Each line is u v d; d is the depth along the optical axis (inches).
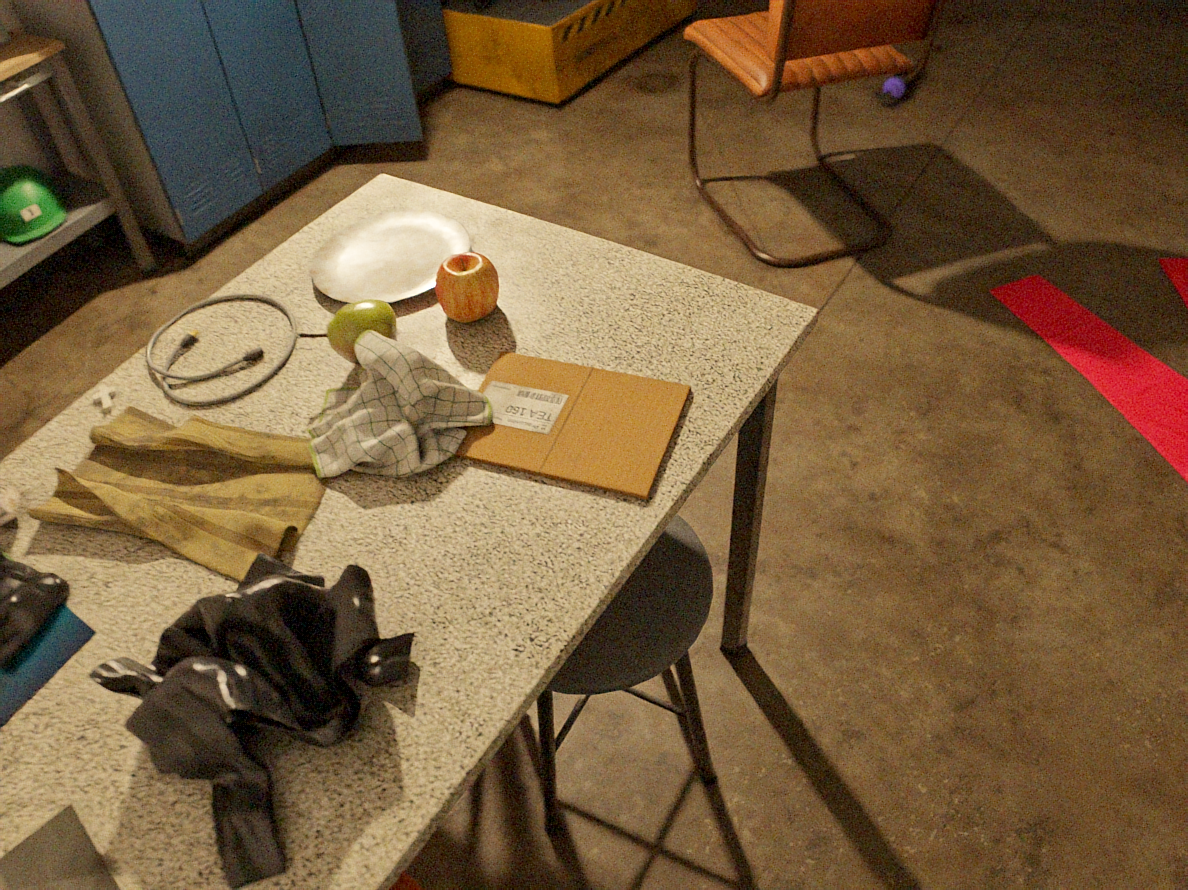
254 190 101.54
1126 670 58.77
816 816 54.18
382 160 111.85
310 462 36.16
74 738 28.67
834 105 114.66
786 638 62.79
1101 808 52.60
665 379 38.43
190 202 98.58
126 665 27.74
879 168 103.37
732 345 39.62
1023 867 50.75
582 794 56.25
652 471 34.68
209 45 88.21
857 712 58.63
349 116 105.95
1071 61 122.92
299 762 27.84
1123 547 65.59
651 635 42.83
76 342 91.64
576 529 33.42
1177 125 109.27
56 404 85.05
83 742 28.56
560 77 114.47
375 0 94.49
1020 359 80.13
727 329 40.36
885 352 81.71
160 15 82.00
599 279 43.41
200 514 34.34
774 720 58.74
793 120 112.21
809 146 107.49
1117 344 80.49
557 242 45.75
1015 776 54.63
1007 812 53.13
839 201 98.87
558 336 40.76
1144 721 56.14
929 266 90.08
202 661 26.58
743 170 104.30
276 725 26.06
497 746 28.55
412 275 44.32
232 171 97.75
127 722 26.55
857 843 52.81
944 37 129.24
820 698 59.53
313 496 35.25
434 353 40.57
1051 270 88.84
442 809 26.81
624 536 33.06
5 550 34.48
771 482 72.30
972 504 69.44
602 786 56.53
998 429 74.54
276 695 27.41
